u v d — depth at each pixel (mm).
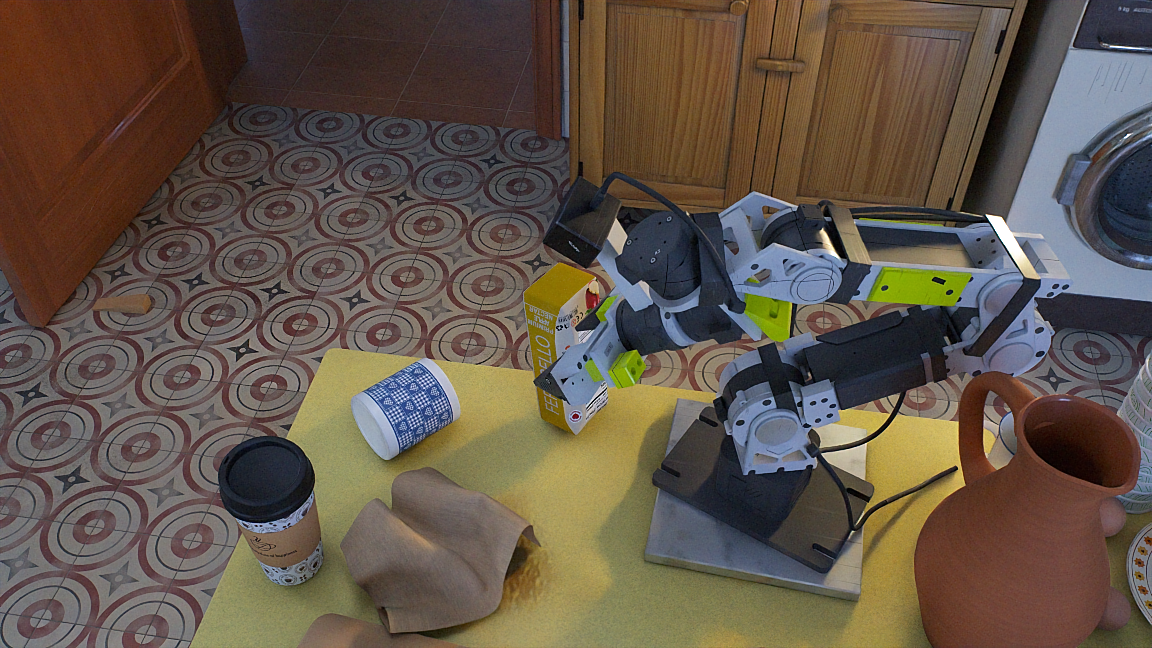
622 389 1277
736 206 911
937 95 2204
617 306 989
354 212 2737
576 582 1085
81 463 2148
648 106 2332
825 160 2358
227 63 3143
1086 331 2435
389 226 2696
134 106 2653
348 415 1245
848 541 1102
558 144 2959
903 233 939
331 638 1015
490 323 2444
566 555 1108
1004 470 899
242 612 1059
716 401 1048
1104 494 804
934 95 2205
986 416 2248
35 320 2403
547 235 901
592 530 1131
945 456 1205
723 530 1112
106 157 2552
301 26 3427
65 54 2357
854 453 1186
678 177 2458
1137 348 2395
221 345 2390
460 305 2487
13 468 2138
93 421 2228
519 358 2365
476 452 1206
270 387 2299
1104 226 2160
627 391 1274
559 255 2618
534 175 2855
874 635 1044
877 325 1024
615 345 973
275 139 2970
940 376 1003
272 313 2465
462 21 3456
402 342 2399
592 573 1093
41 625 1887
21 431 2209
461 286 2535
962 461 982
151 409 2252
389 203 2765
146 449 2175
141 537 2021
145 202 2743
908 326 1015
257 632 1043
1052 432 882
